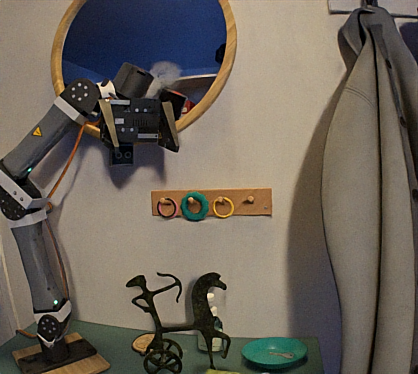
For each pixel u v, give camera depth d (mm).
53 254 851
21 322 920
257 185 719
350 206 458
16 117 827
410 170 445
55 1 765
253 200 711
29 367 571
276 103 690
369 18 563
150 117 530
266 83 689
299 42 662
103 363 634
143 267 797
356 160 480
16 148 557
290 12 656
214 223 748
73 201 816
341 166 488
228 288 760
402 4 578
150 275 796
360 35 611
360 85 525
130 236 794
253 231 733
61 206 826
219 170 732
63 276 653
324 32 647
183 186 752
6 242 887
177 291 787
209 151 731
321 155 684
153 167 761
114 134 448
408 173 441
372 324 417
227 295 763
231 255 749
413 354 351
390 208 434
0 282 902
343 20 634
